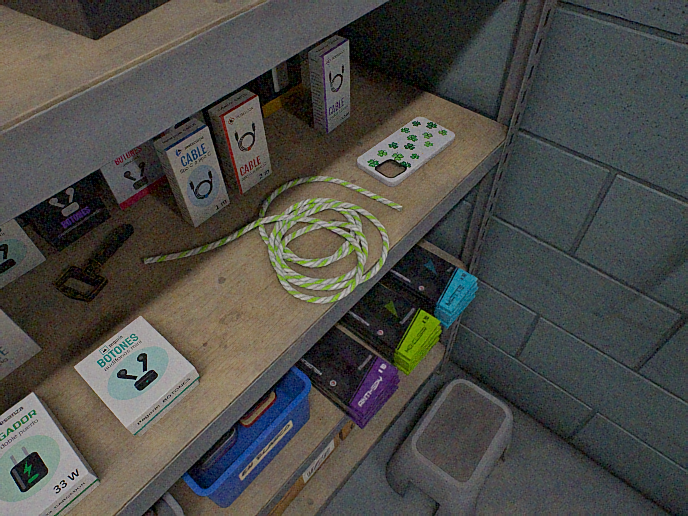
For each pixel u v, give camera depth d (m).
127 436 0.485
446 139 0.746
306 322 0.562
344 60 0.722
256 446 0.701
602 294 0.891
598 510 1.164
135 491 0.453
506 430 1.093
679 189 0.684
